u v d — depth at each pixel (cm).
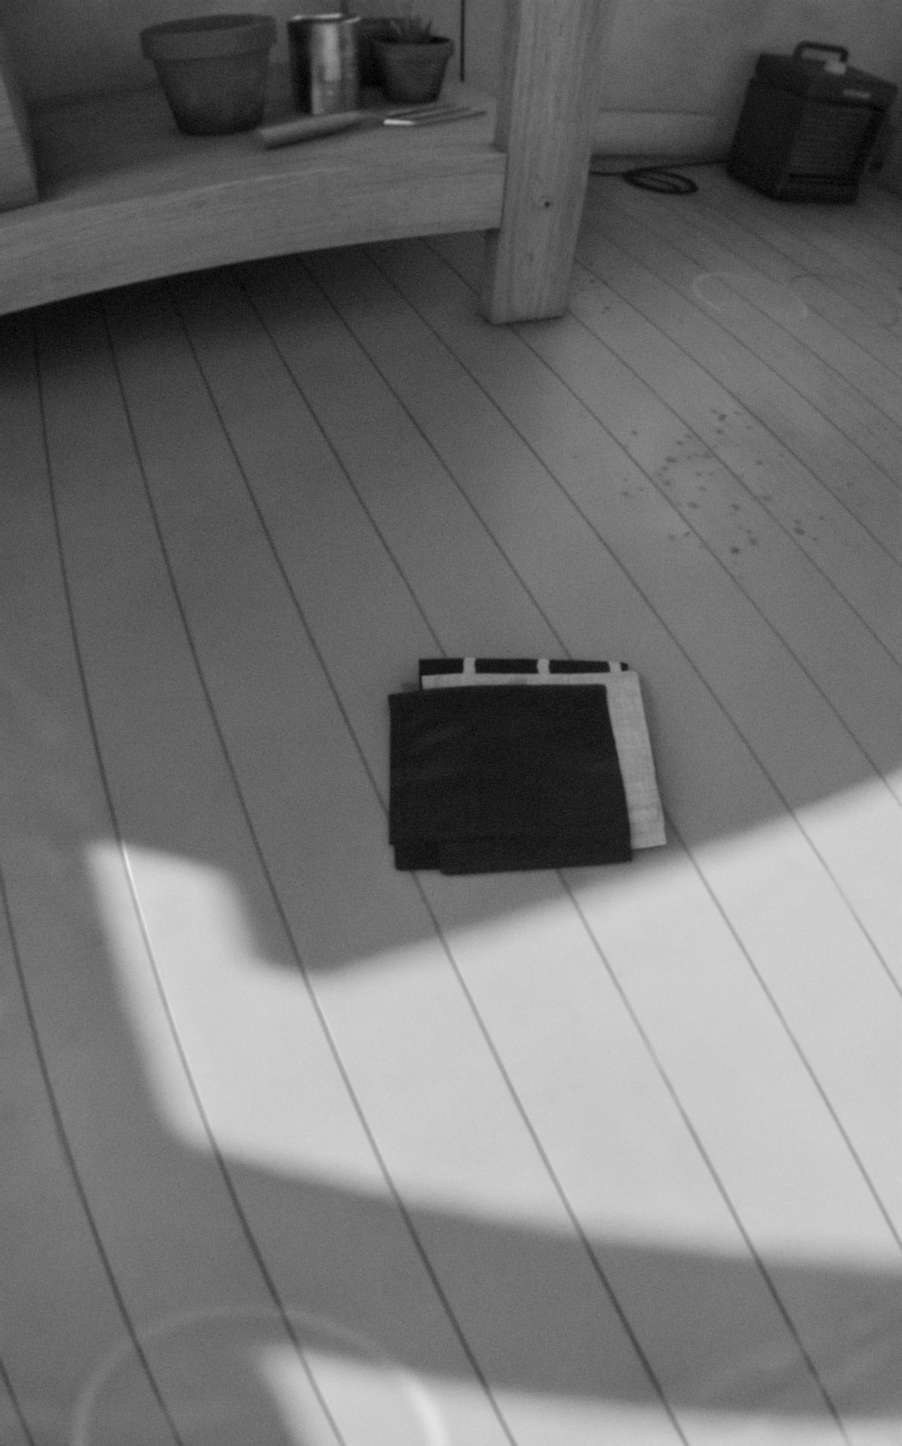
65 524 64.3
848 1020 44.7
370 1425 32.3
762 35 99.8
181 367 76.7
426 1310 35.9
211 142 64.0
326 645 58.1
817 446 73.2
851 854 50.6
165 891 48.1
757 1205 39.0
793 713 56.4
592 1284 36.8
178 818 50.7
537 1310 36.0
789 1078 42.9
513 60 54.3
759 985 46.0
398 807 51.2
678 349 81.2
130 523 64.3
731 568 63.6
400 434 71.0
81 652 57.3
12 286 58.9
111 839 49.7
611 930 47.7
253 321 81.7
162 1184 38.9
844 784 53.4
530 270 76.2
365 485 67.2
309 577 61.5
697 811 52.1
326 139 64.0
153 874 48.6
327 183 60.5
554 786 50.8
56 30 73.9
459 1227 38.4
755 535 65.8
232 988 45.1
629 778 51.4
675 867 50.0
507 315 81.1
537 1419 32.6
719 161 119.2
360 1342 34.8
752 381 78.7
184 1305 35.4
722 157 121.8
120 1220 37.6
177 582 61.0
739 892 49.1
